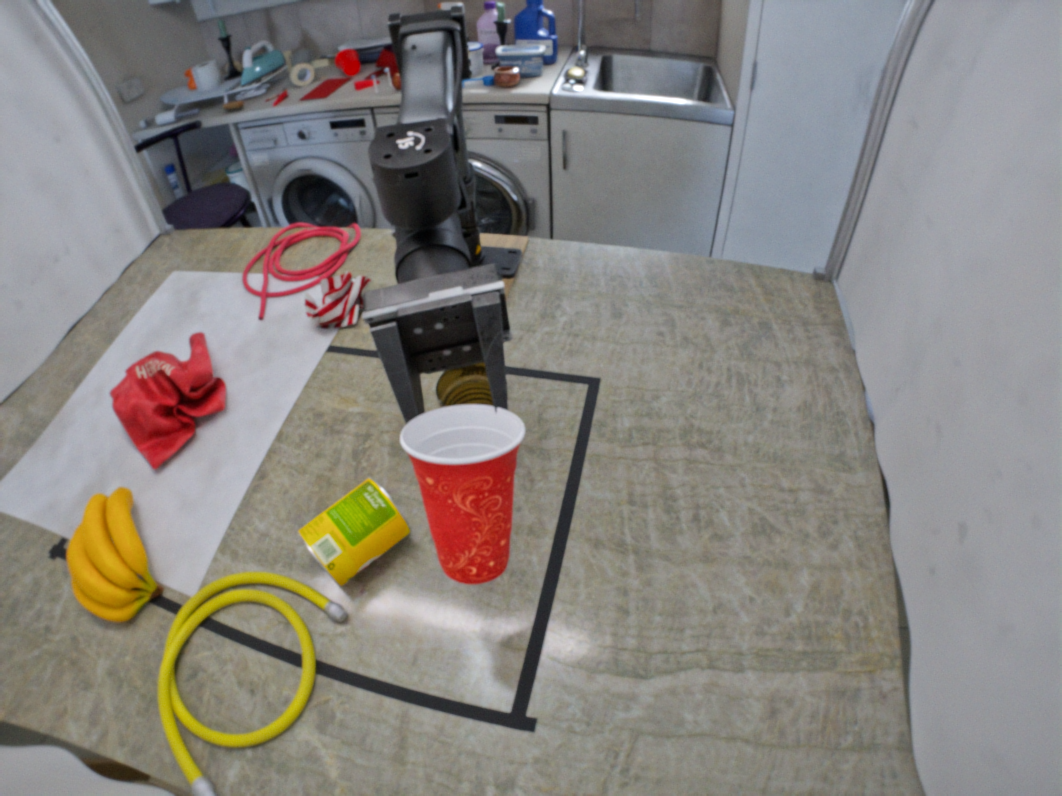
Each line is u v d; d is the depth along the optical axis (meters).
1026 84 0.386
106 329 0.914
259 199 2.049
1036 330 0.356
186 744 0.443
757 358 0.772
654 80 1.879
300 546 0.607
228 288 0.957
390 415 0.734
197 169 2.254
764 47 1.262
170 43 1.886
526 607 0.554
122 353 0.858
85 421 0.751
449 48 0.516
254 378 0.793
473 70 1.660
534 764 0.444
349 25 1.973
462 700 0.490
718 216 1.720
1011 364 0.382
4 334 0.782
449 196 0.391
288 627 0.540
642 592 0.557
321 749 0.451
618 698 0.484
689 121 1.496
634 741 0.453
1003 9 0.428
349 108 1.656
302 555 0.599
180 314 0.918
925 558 0.484
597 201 1.777
